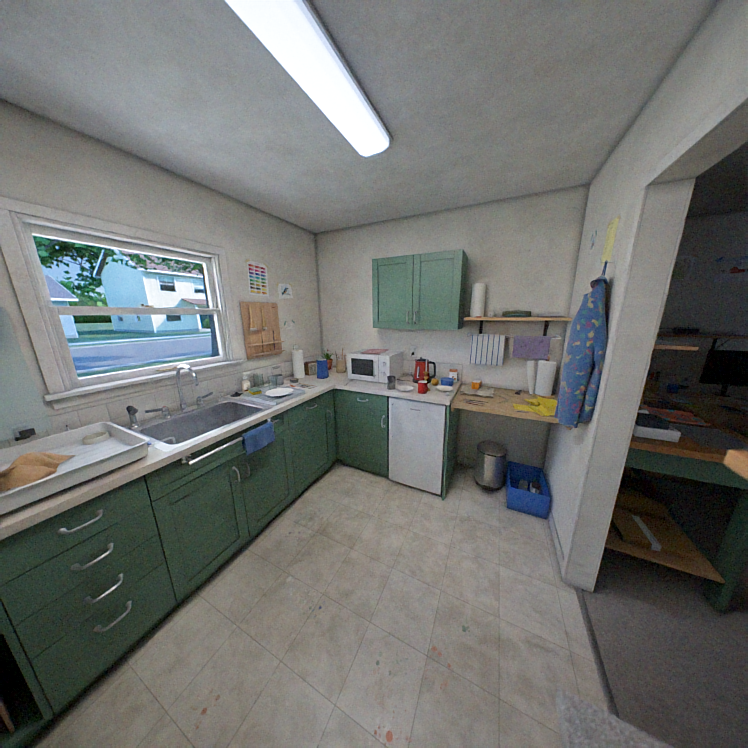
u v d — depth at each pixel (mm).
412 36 800
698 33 785
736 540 1229
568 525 1481
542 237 1903
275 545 1688
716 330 2414
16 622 821
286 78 940
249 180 1655
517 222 1951
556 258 1893
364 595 1386
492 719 961
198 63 882
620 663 1112
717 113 661
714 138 715
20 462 940
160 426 1500
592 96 1027
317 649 1164
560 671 1088
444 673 1084
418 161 1459
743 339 2351
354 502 2069
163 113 1101
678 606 1325
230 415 1882
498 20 758
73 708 993
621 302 1087
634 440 1283
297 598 1373
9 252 1064
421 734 927
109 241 1385
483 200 1970
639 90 1000
